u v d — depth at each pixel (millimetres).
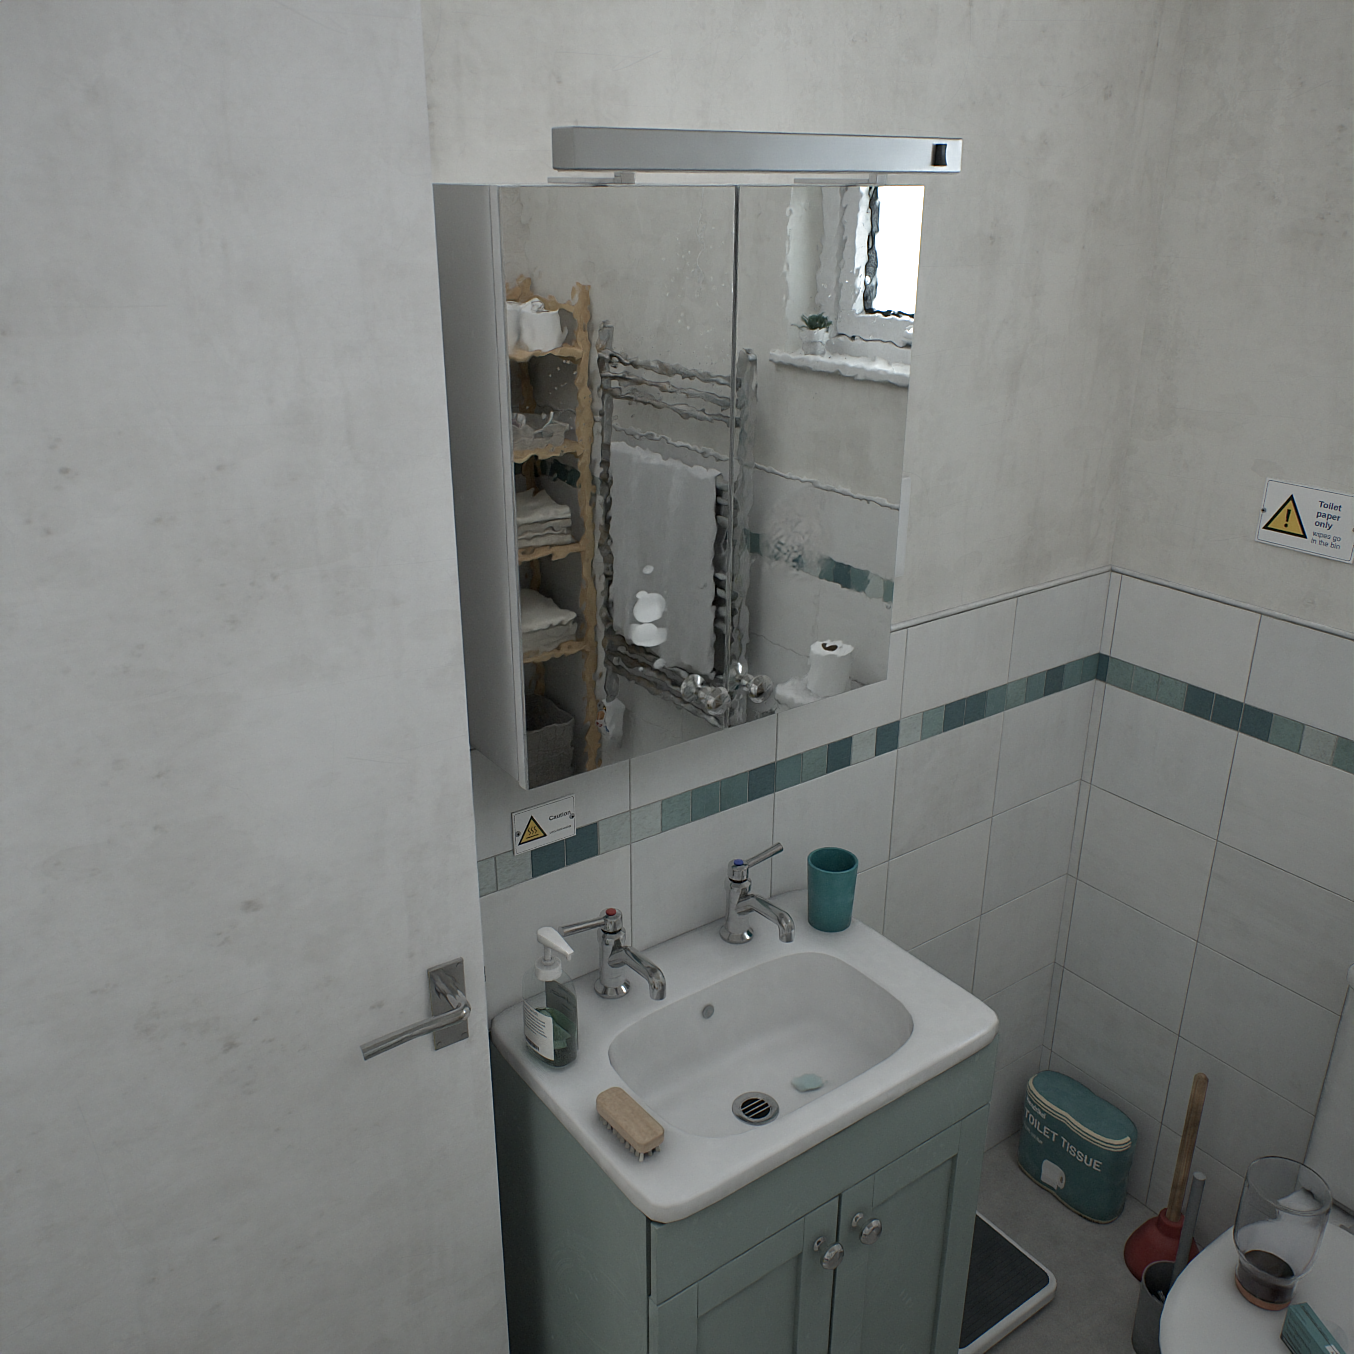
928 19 1498
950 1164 1621
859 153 1205
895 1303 1650
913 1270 1651
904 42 1488
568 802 1530
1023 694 2046
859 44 1449
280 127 948
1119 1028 2289
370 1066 1282
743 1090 1617
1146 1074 2261
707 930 1735
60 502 945
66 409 927
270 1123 1234
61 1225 1140
